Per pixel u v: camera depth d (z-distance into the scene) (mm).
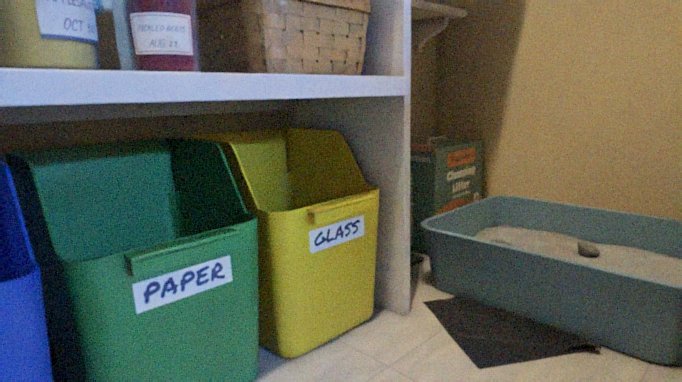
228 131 948
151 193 826
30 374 466
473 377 687
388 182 853
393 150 831
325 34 696
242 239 625
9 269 644
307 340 756
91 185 752
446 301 936
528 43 1231
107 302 508
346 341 798
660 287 669
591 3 1106
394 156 831
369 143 872
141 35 506
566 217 1132
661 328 684
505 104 1308
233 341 645
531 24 1217
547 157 1246
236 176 727
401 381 682
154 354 561
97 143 772
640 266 927
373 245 840
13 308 444
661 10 1009
